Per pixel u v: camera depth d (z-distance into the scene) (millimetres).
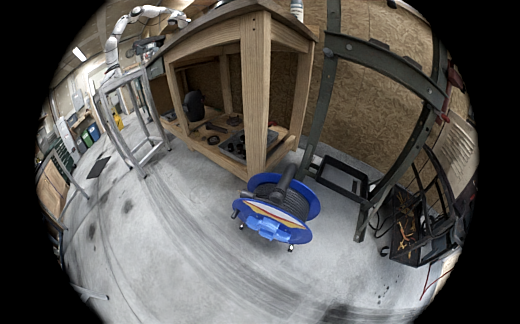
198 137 950
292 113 884
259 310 322
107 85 320
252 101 411
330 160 785
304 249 541
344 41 258
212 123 1112
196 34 323
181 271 430
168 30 848
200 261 488
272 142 867
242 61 330
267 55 293
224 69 960
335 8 168
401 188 574
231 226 641
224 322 259
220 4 165
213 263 489
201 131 1015
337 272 420
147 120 1794
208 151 861
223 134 968
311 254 517
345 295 309
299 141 1081
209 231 612
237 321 271
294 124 930
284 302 348
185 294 341
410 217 408
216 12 190
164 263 439
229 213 696
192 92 999
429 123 169
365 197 552
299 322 251
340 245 526
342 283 367
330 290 355
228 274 455
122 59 1406
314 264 476
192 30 273
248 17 210
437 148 201
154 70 681
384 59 199
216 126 999
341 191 615
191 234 589
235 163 742
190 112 1068
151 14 268
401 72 176
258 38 252
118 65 369
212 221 656
